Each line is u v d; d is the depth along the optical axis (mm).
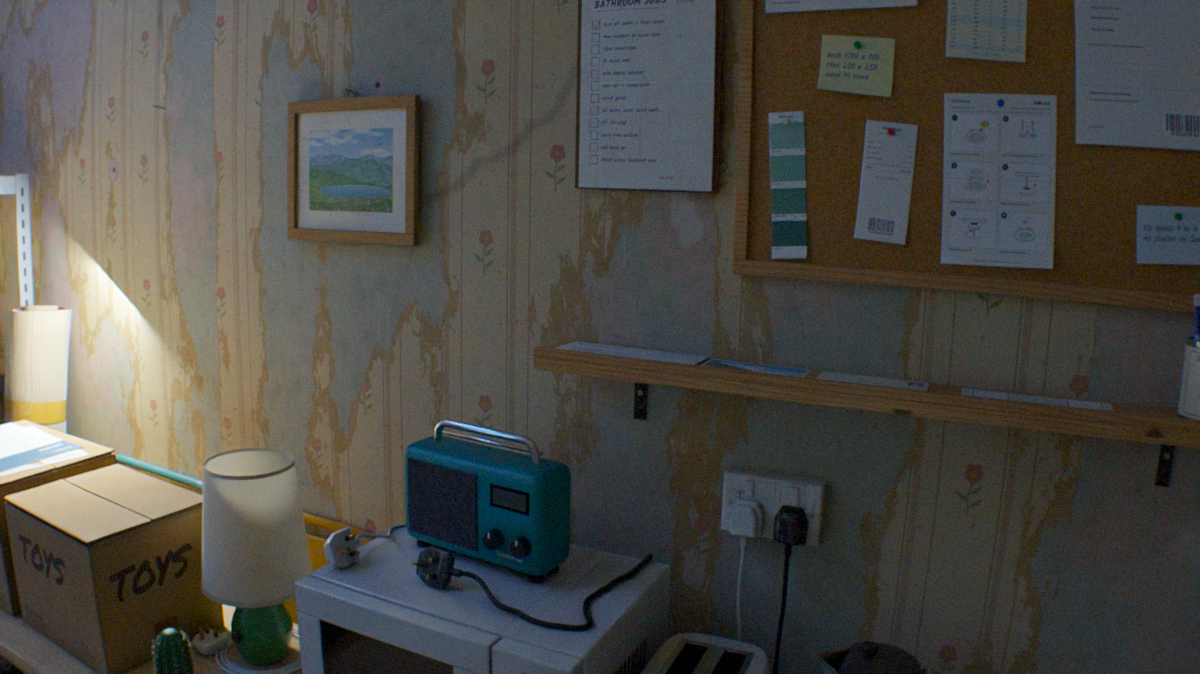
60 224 2007
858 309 1190
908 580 1198
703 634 1220
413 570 1244
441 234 1482
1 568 1429
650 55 1260
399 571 1238
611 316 1360
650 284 1324
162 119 1780
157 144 1795
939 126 1100
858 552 1228
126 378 1941
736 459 1296
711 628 1346
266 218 1664
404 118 1471
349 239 1544
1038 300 1078
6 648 1336
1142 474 1036
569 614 1129
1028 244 1063
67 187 1977
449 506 1263
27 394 1888
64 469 1548
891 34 1112
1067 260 1046
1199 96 939
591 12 1292
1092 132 1008
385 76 1497
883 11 1112
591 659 1042
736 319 1271
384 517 1618
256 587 1326
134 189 1849
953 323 1133
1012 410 994
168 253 1815
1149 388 1022
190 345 1814
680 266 1300
